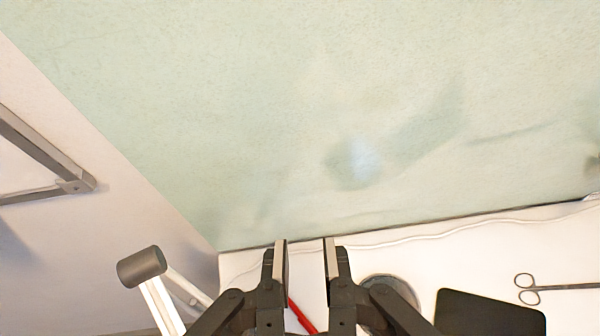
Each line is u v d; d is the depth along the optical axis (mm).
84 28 274
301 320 652
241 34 292
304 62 324
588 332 591
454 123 429
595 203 668
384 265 677
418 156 486
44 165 403
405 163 499
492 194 620
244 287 697
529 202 669
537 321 599
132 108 353
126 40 286
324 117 395
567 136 480
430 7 288
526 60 350
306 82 346
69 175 425
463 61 343
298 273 693
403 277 664
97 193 498
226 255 727
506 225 674
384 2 280
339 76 344
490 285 638
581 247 642
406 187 563
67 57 295
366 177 522
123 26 276
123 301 1024
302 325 650
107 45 289
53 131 380
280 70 330
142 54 299
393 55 328
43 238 607
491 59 345
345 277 214
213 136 404
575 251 641
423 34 311
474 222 685
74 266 738
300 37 301
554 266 636
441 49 328
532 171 560
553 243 651
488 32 316
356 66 335
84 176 440
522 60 350
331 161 475
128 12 266
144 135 390
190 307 481
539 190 626
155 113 362
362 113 395
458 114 414
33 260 687
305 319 650
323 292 673
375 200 593
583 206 669
